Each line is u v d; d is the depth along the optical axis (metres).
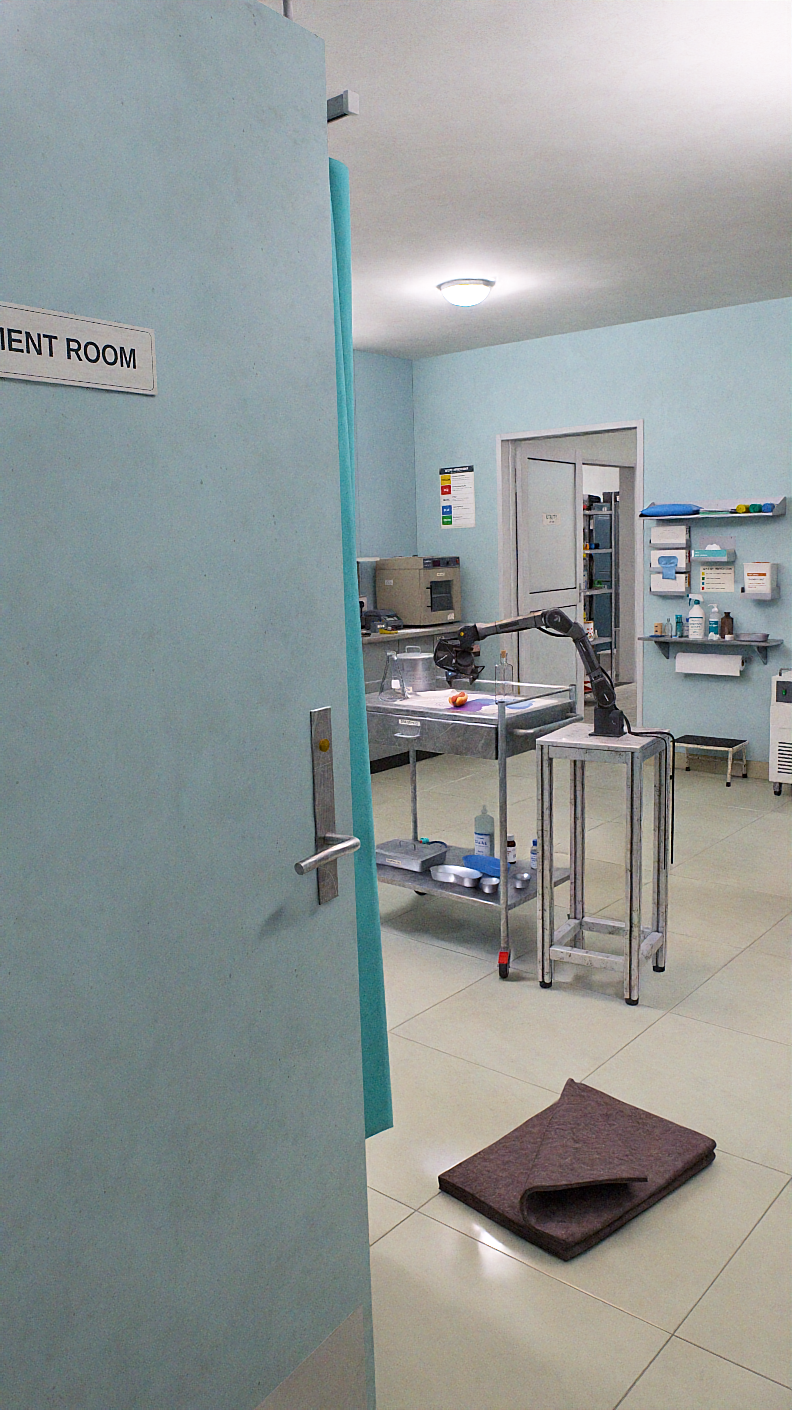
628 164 3.496
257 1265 1.352
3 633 0.983
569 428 6.514
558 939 3.328
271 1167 1.365
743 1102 2.569
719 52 2.658
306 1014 1.409
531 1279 1.966
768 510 5.563
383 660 6.364
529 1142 2.371
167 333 1.128
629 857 3.072
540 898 3.246
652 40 2.590
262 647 1.290
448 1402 1.675
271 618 1.301
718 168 3.542
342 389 1.722
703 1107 2.555
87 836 1.082
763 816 5.202
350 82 2.805
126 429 1.090
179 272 1.136
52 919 1.050
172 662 1.167
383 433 7.087
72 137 1.005
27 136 0.963
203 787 1.220
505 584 7.024
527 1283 1.955
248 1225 1.333
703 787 5.846
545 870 3.222
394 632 6.446
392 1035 3.004
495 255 4.620
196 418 1.173
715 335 5.828
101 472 1.067
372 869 1.873
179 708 1.180
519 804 5.607
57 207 0.998
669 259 4.741
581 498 7.804
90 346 1.040
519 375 6.705
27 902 1.024
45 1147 1.056
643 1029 2.985
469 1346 1.799
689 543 6.082
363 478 6.969
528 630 7.213
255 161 1.222
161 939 1.178
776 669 5.870
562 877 3.630
